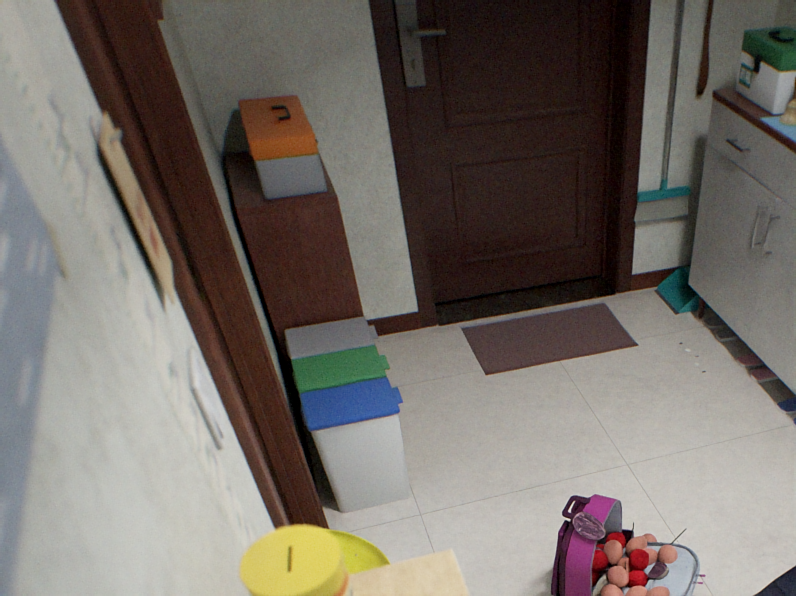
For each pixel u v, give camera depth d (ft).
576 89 10.168
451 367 10.566
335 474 8.118
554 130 10.457
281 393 6.923
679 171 10.975
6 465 1.056
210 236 5.710
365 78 8.752
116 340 1.850
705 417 9.914
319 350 8.455
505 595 7.823
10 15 1.718
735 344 11.107
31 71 1.760
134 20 4.689
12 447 1.092
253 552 2.139
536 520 8.569
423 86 9.501
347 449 7.934
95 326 1.703
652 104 10.152
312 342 8.560
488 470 9.126
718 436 9.653
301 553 2.140
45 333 1.360
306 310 8.751
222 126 8.581
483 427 9.681
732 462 9.316
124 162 2.424
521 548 8.273
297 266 8.363
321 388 8.025
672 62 9.861
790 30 8.909
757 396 10.250
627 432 9.671
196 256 5.738
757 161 8.891
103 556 1.344
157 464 1.906
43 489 1.167
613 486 8.978
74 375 1.464
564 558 6.713
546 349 10.895
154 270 2.619
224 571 2.357
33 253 1.417
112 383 1.710
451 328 11.245
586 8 9.529
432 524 8.493
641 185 10.917
